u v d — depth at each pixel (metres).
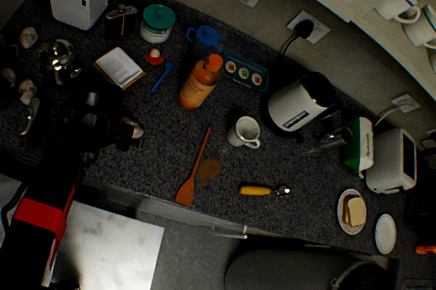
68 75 0.595
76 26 0.659
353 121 0.982
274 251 1.360
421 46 0.496
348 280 0.823
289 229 0.824
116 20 0.645
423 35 0.425
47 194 0.251
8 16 0.891
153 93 0.740
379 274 0.900
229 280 1.470
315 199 0.898
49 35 0.639
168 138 0.729
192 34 0.846
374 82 0.890
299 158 0.908
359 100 1.020
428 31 0.410
